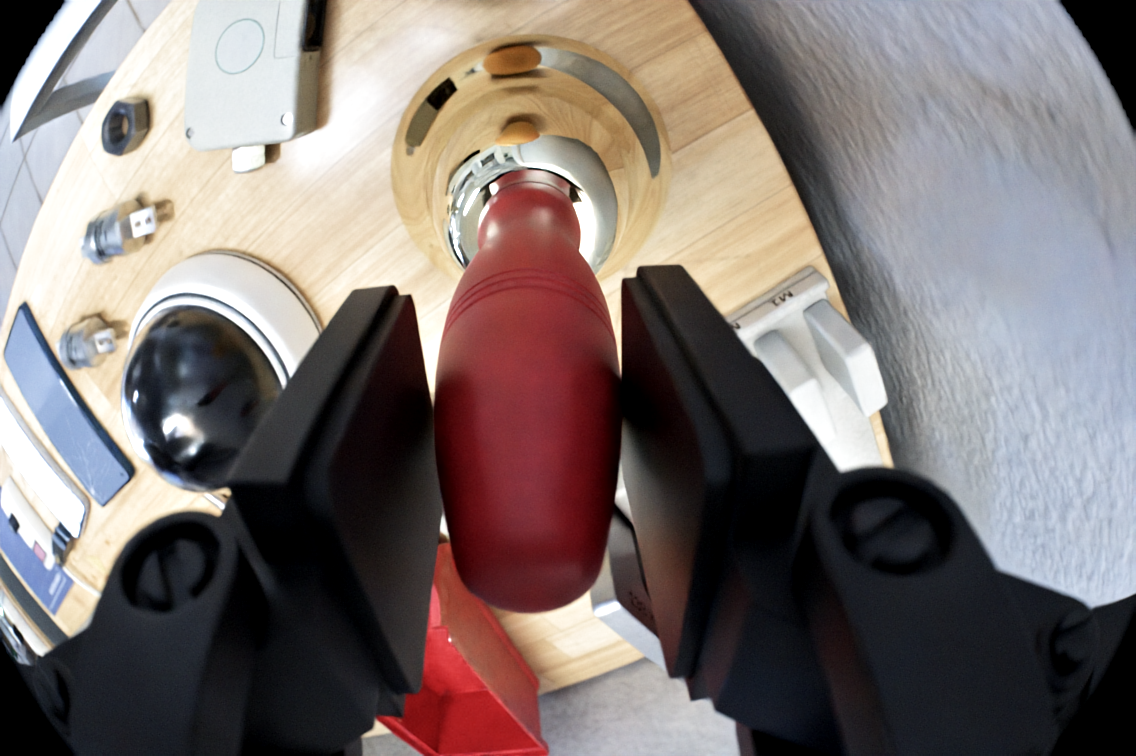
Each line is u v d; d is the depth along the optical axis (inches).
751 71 9.58
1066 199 3.04
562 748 15.55
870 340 12.82
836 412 11.72
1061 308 3.98
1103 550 3.75
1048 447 5.34
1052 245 3.68
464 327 2.88
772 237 9.93
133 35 29.14
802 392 8.95
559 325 2.75
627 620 7.92
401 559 2.04
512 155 5.44
